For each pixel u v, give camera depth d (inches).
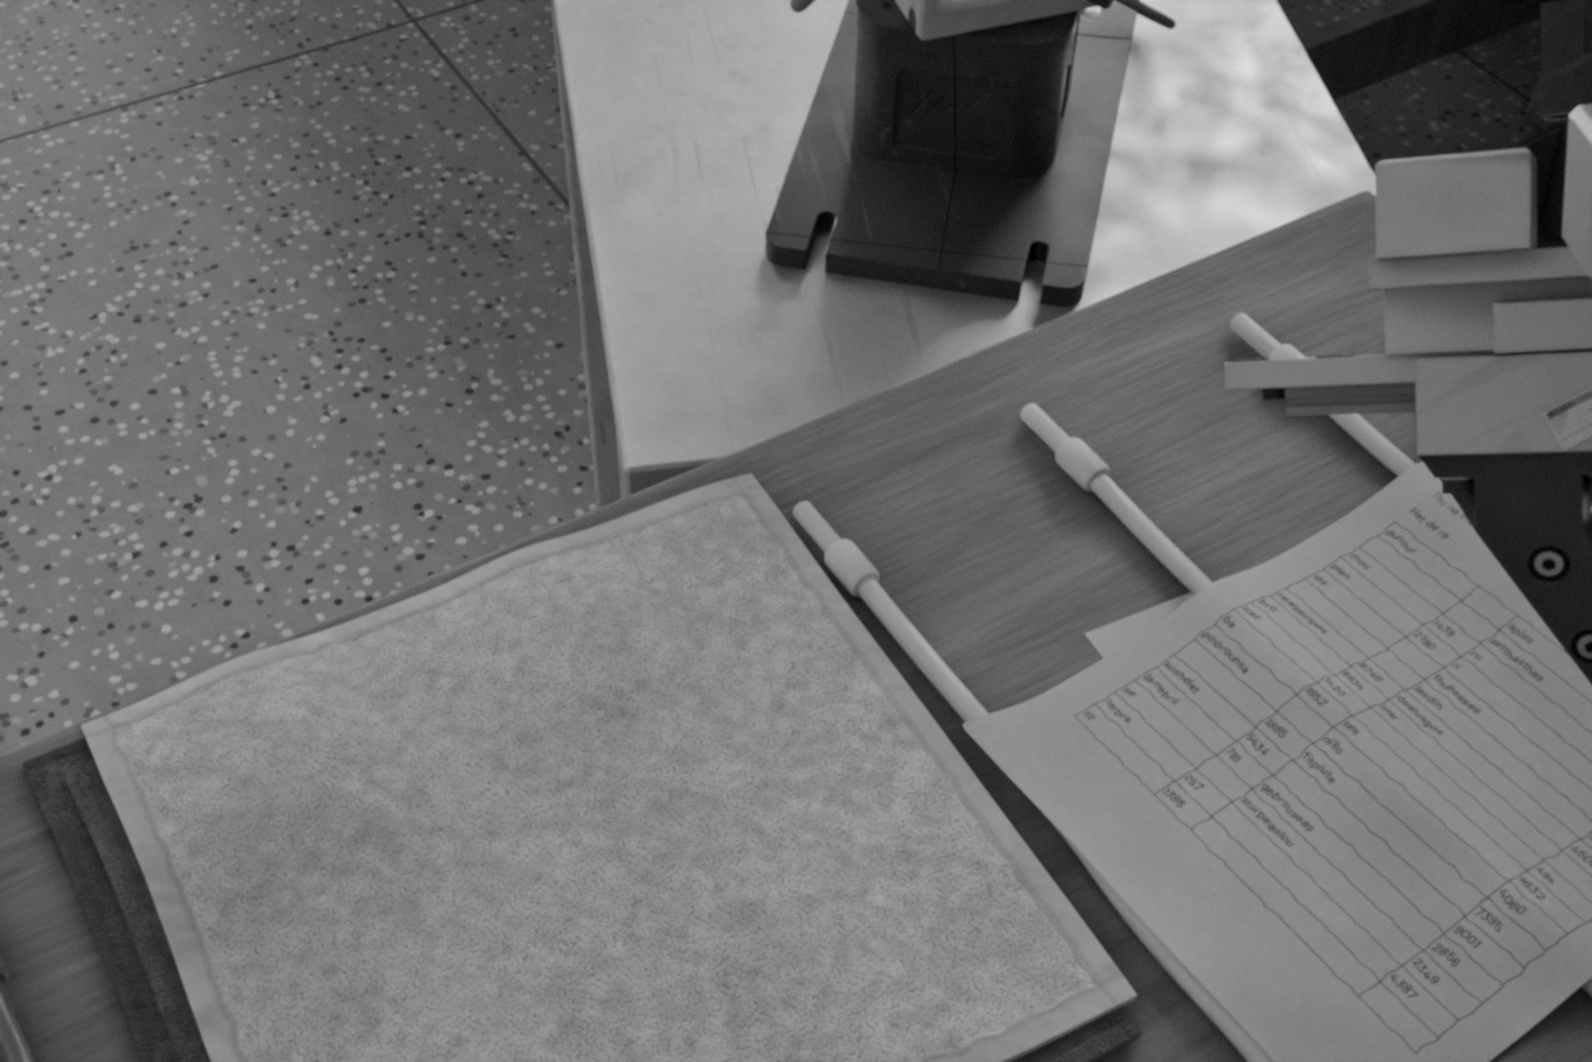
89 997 20.47
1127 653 23.53
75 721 60.88
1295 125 35.16
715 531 24.43
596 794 21.68
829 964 20.18
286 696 22.38
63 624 63.39
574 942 20.58
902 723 22.52
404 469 68.07
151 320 72.90
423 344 72.27
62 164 78.81
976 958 20.52
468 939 20.47
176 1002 20.21
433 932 20.45
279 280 74.48
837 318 31.69
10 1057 19.76
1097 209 32.95
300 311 73.35
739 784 21.74
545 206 77.62
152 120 80.79
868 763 22.13
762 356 31.08
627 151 34.49
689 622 23.38
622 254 32.67
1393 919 21.18
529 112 81.62
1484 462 17.06
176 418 69.57
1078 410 26.32
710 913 20.62
